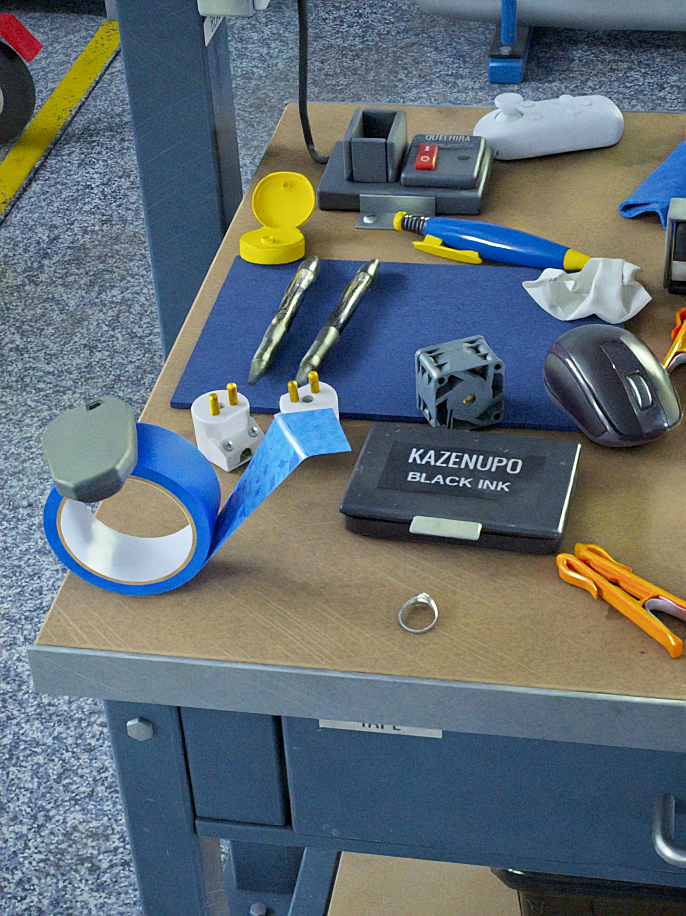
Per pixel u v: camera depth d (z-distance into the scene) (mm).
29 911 1645
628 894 1080
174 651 807
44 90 3172
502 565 845
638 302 1001
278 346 996
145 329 2482
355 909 1343
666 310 1025
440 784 850
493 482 866
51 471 772
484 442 894
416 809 864
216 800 893
